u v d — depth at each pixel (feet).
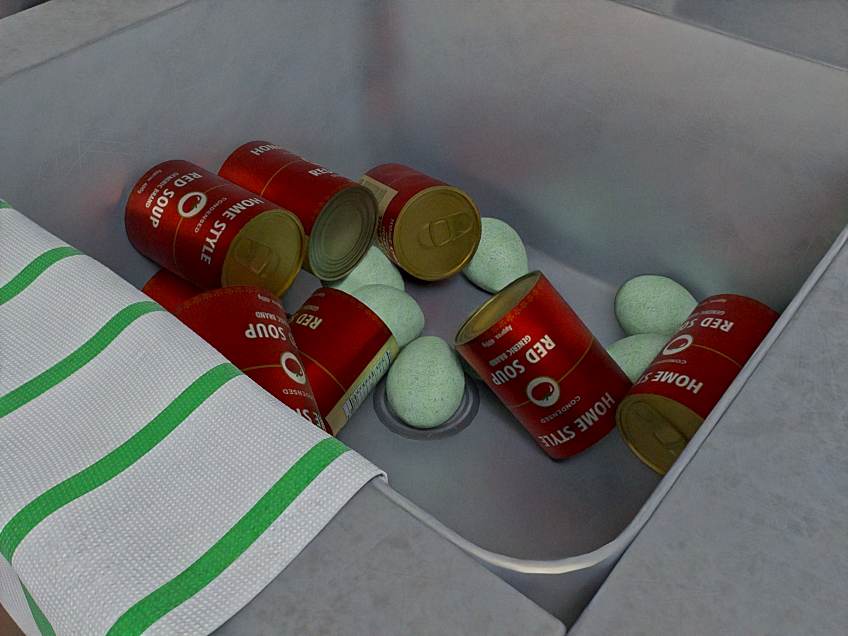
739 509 0.964
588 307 2.417
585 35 2.054
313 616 0.870
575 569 0.915
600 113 2.153
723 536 0.939
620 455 2.041
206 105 2.115
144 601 0.859
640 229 2.280
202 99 2.096
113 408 1.059
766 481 0.992
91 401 1.073
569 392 1.843
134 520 0.938
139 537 0.923
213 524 0.944
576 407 1.850
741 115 1.908
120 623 0.842
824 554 0.923
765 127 1.887
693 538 0.937
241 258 1.910
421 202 2.219
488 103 2.381
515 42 2.202
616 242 2.361
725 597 0.886
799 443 1.032
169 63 1.969
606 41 2.026
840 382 1.104
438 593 0.889
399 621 0.867
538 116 2.290
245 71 2.167
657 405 1.736
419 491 1.965
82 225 1.980
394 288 2.206
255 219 1.882
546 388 1.842
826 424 1.054
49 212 1.893
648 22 1.928
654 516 0.960
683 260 2.244
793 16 1.898
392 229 2.213
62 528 0.915
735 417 1.062
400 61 2.505
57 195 1.889
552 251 2.546
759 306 1.843
